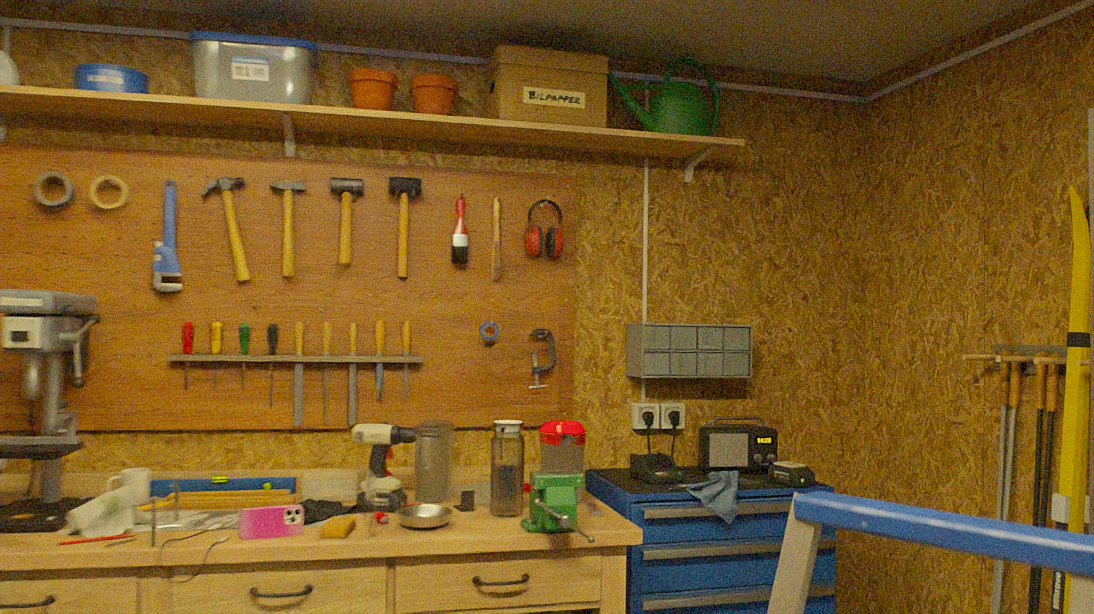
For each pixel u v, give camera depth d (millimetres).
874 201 2980
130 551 1804
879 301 2940
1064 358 2088
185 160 2429
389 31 2616
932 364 2658
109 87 2203
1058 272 2176
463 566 2021
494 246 2601
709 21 2490
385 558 1975
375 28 2593
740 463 2653
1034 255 2257
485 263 2646
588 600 2097
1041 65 2239
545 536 2038
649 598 2290
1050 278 2201
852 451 2992
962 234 2536
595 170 2774
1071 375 2024
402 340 2575
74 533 1928
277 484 2452
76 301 2132
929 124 2694
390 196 2576
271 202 2488
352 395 2496
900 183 2837
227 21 2494
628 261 2795
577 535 2058
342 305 2532
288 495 2368
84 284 2353
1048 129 2215
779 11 2397
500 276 2657
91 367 2352
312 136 2549
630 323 2750
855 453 2995
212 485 2403
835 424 2977
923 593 2664
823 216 2986
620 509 2382
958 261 2552
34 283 2319
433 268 2604
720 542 2359
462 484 2620
